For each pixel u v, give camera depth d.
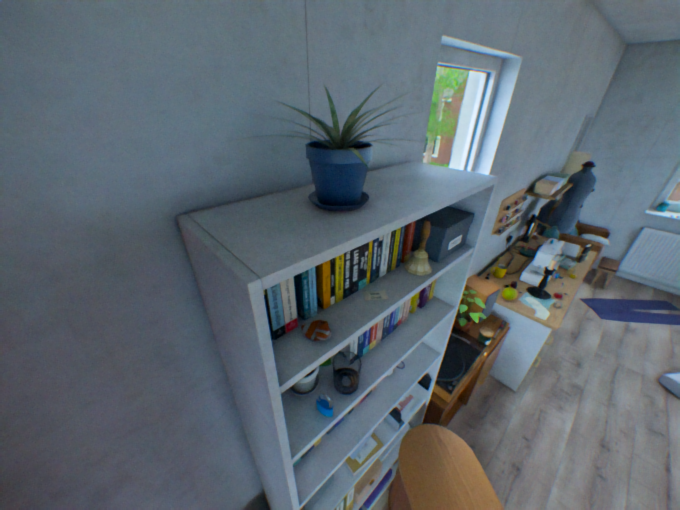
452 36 0.938
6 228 0.410
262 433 0.684
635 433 1.946
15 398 0.497
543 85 1.721
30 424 0.529
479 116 1.541
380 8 0.702
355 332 0.606
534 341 1.962
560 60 1.755
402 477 1.141
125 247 0.523
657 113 2.981
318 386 0.795
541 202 3.138
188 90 0.496
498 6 1.055
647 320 2.936
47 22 0.364
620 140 3.249
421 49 0.861
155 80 0.460
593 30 1.982
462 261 1.010
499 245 2.561
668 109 2.918
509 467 1.760
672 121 2.926
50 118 0.398
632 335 2.755
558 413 2.065
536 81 1.616
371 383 0.805
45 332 0.490
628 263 3.498
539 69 1.576
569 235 3.413
